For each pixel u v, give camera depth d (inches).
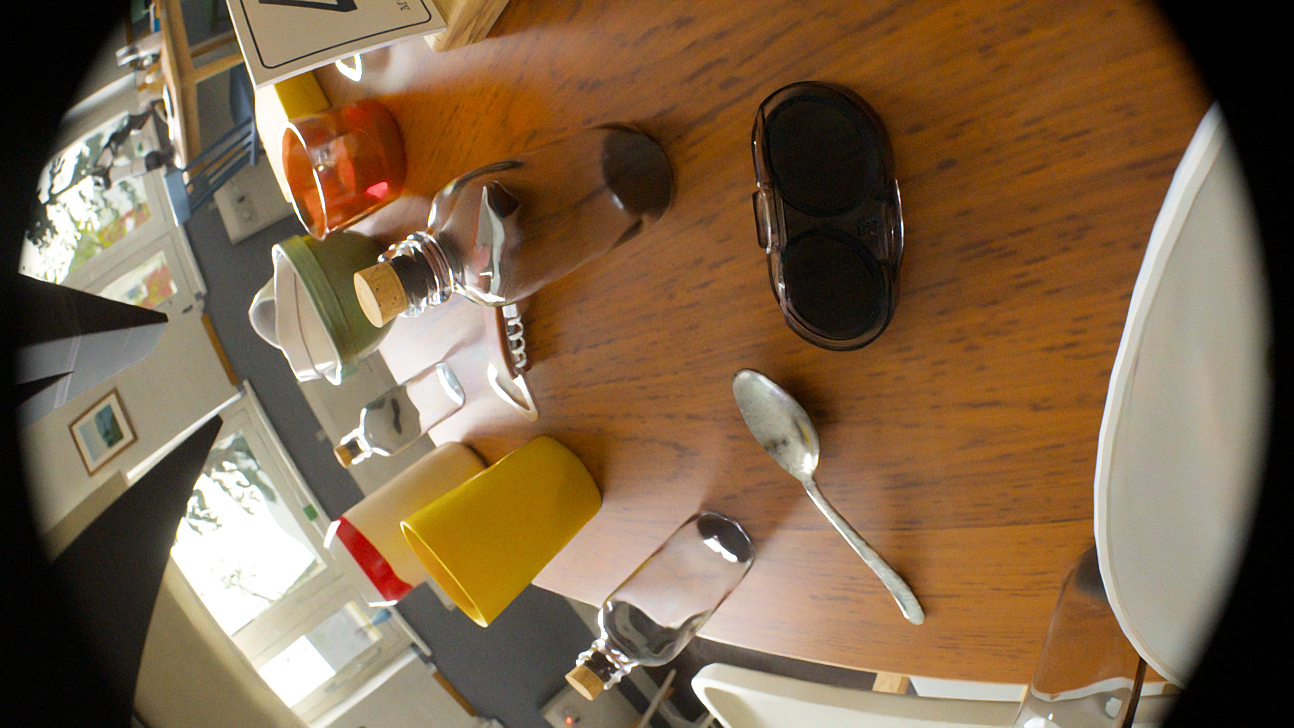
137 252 71.13
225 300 77.93
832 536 8.48
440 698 88.12
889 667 9.15
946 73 4.21
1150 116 2.94
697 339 8.34
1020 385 5.22
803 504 8.57
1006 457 5.72
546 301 10.45
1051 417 5.08
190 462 2.18
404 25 6.36
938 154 4.72
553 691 101.84
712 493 10.03
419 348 16.35
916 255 5.45
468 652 93.74
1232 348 2.82
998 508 6.08
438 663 89.78
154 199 73.55
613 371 10.14
